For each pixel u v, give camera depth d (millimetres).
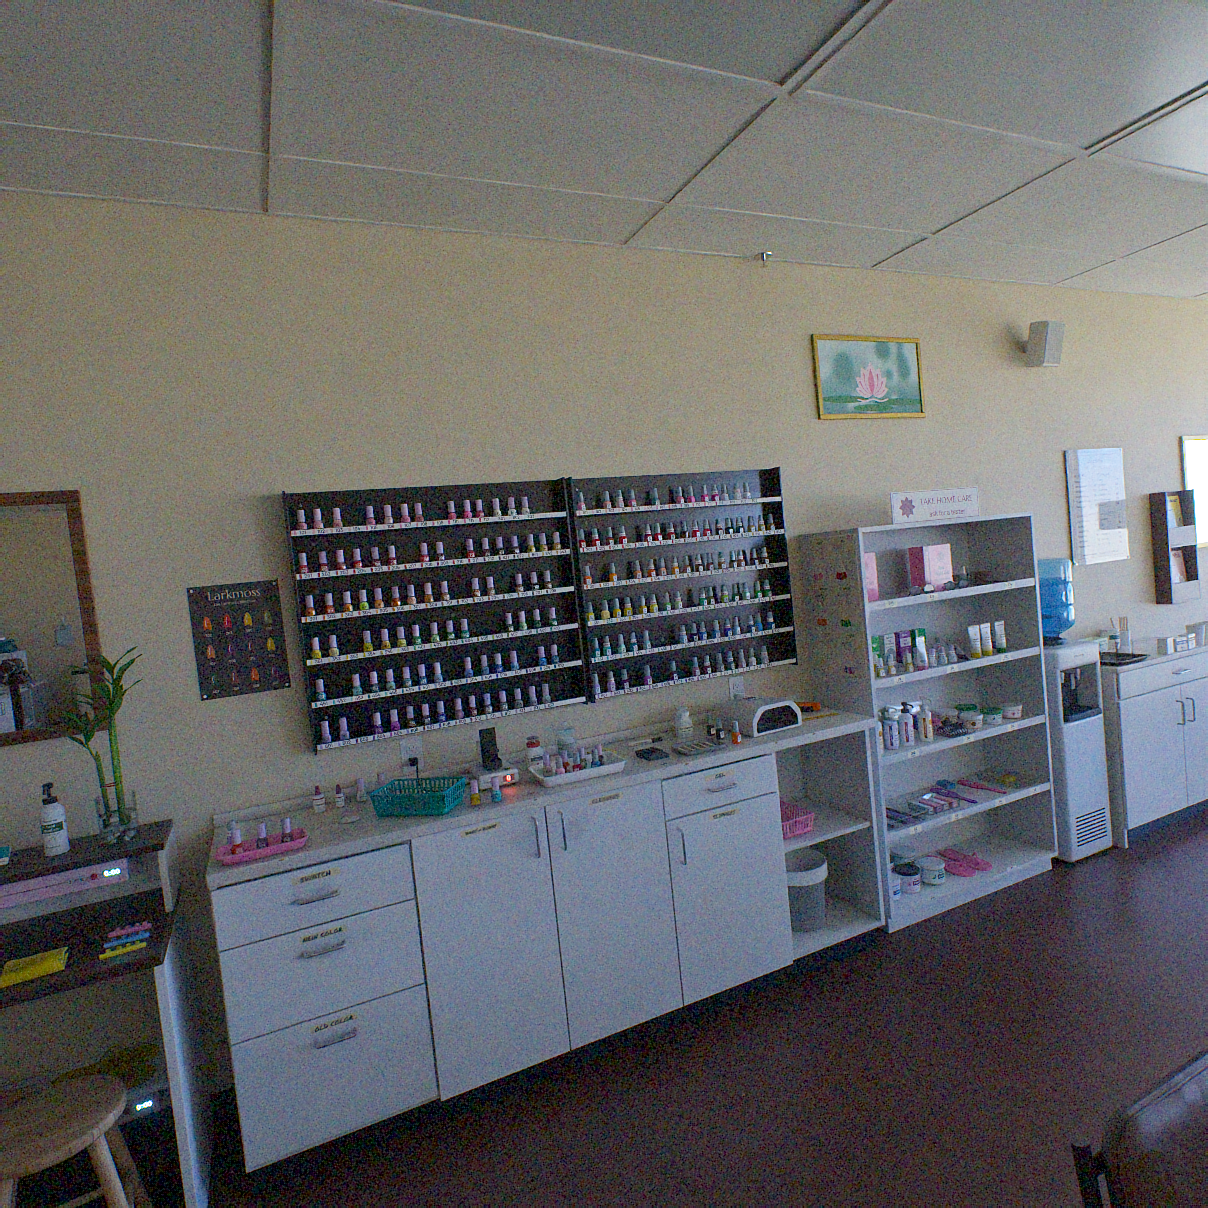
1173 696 3650
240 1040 1933
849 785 2938
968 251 3267
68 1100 1774
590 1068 2374
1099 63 1992
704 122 2081
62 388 2118
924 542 3480
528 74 1804
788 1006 2588
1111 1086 2081
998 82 2031
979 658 3256
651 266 2900
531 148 2121
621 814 2381
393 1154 2100
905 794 3422
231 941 1923
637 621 2873
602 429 2815
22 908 2074
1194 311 4399
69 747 2127
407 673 2470
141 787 2201
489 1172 2003
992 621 3523
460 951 2167
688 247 2921
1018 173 2579
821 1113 2090
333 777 2422
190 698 2253
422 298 2536
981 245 3215
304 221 2381
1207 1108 988
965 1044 2309
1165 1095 976
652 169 2304
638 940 2407
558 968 2293
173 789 2235
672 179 2378
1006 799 3237
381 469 2482
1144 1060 2166
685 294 2963
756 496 3101
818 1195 1830
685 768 2449
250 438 2318
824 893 2870
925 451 3505
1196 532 4266
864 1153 1940
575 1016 2317
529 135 2056
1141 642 4061
